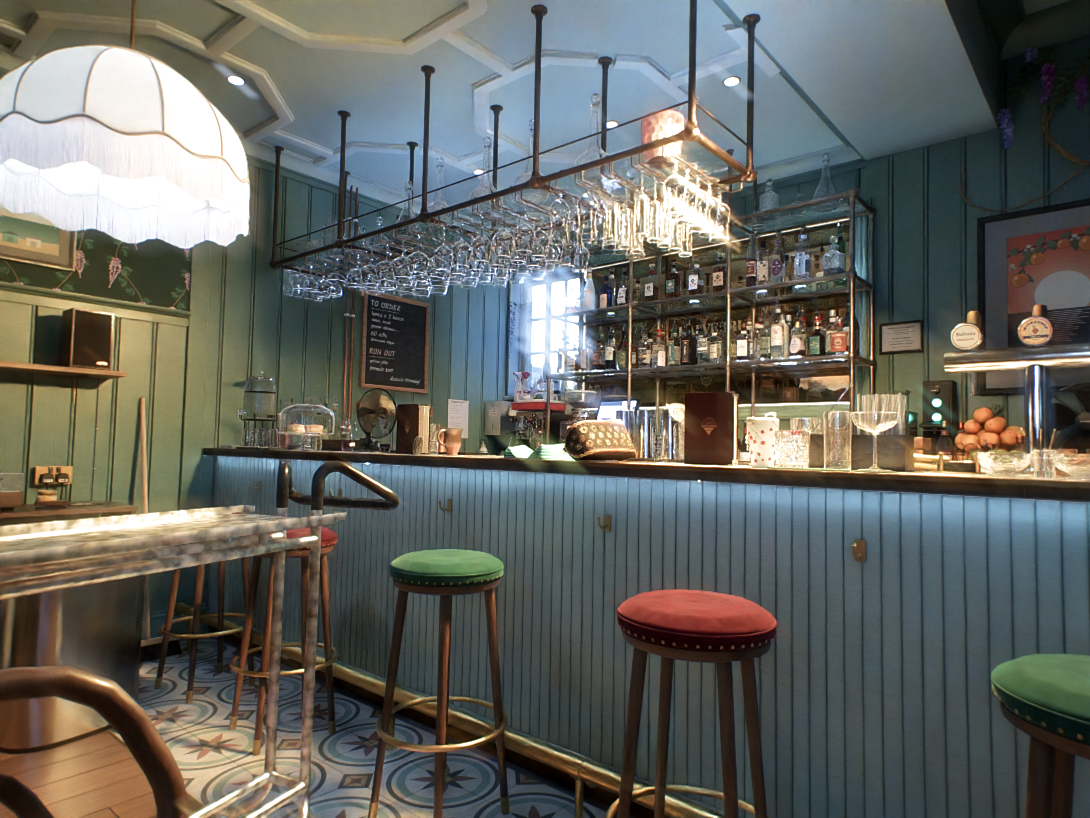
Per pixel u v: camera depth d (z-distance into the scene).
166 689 3.022
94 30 2.985
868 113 3.411
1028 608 1.432
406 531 2.767
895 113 3.408
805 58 2.947
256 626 3.508
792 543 1.756
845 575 1.667
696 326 4.587
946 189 3.682
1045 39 3.426
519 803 2.112
